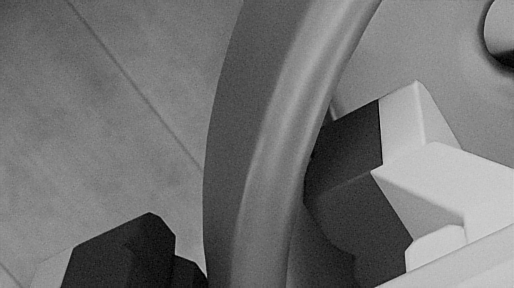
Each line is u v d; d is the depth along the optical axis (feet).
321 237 0.617
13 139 0.765
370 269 0.424
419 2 0.779
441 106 0.798
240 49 0.446
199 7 0.782
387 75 0.782
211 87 0.794
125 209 0.794
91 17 0.764
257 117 0.387
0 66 0.754
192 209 0.806
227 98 0.443
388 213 0.415
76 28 0.763
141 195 0.795
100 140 0.780
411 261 0.343
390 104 0.440
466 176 0.370
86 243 0.461
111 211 0.791
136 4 0.770
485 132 0.811
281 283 0.389
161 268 0.457
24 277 0.784
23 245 0.779
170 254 0.466
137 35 0.774
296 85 0.373
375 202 0.412
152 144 0.790
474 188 0.361
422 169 0.388
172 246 0.471
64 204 0.782
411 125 0.419
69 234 0.786
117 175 0.788
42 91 0.764
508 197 0.347
